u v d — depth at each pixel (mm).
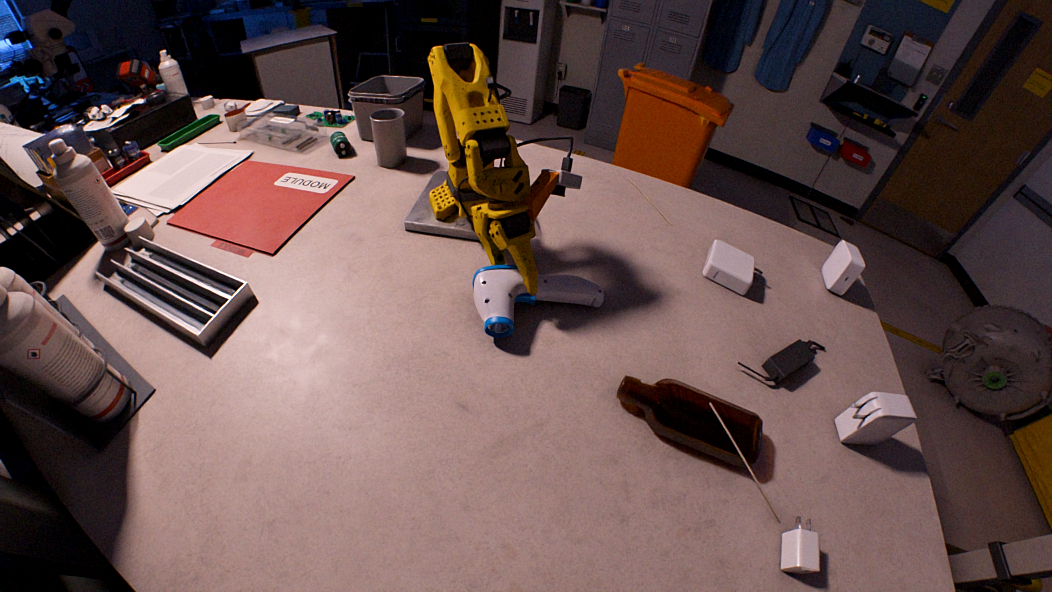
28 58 737
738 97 2328
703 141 1481
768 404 386
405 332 418
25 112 865
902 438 354
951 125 1652
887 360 443
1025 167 1560
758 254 580
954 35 1377
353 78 2952
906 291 1922
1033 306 1466
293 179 612
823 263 591
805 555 248
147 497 253
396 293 455
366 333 412
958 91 1545
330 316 423
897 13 1470
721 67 2188
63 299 384
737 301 497
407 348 404
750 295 508
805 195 2581
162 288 393
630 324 452
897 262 2157
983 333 1138
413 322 428
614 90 2275
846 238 2256
